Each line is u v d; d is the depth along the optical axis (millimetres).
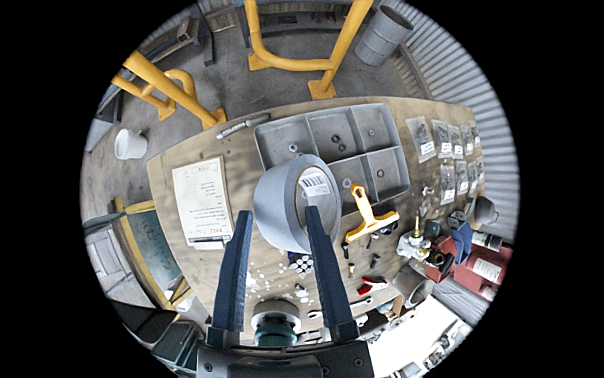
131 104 862
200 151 293
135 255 462
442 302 1217
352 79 1127
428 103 342
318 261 87
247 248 103
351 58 1100
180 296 640
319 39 1043
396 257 376
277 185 120
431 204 374
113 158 898
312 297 358
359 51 1028
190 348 851
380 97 323
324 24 885
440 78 724
